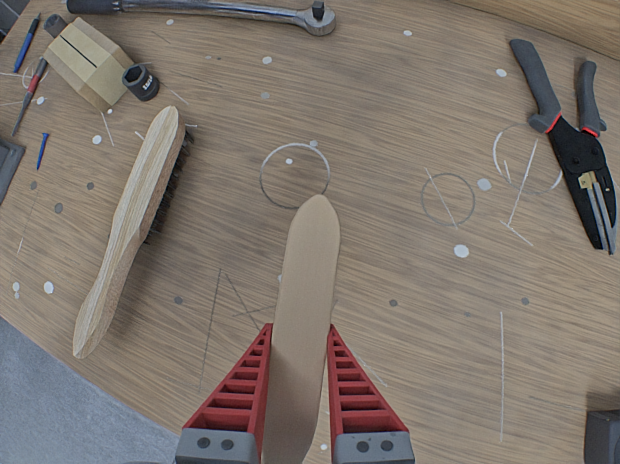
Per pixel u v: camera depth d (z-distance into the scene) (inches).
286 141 15.39
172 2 17.29
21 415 50.61
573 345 11.86
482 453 11.45
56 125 17.65
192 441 4.47
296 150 15.23
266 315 13.77
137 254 15.09
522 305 12.55
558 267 12.65
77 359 14.33
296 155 15.17
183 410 13.27
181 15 18.20
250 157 15.43
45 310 15.11
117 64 15.83
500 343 12.35
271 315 13.75
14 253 16.13
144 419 48.20
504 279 12.88
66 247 15.71
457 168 14.13
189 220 15.13
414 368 12.60
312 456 12.28
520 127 14.18
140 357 14.00
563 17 13.74
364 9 16.63
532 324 12.32
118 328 14.42
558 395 11.51
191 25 17.88
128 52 18.09
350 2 16.85
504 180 13.76
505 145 14.09
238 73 16.61
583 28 13.69
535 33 15.18
